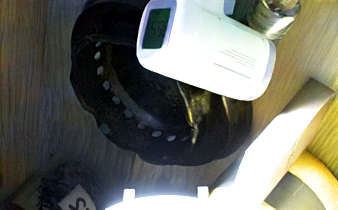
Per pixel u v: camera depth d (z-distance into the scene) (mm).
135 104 713
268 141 508
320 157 605
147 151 685
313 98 540
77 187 830
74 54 648
